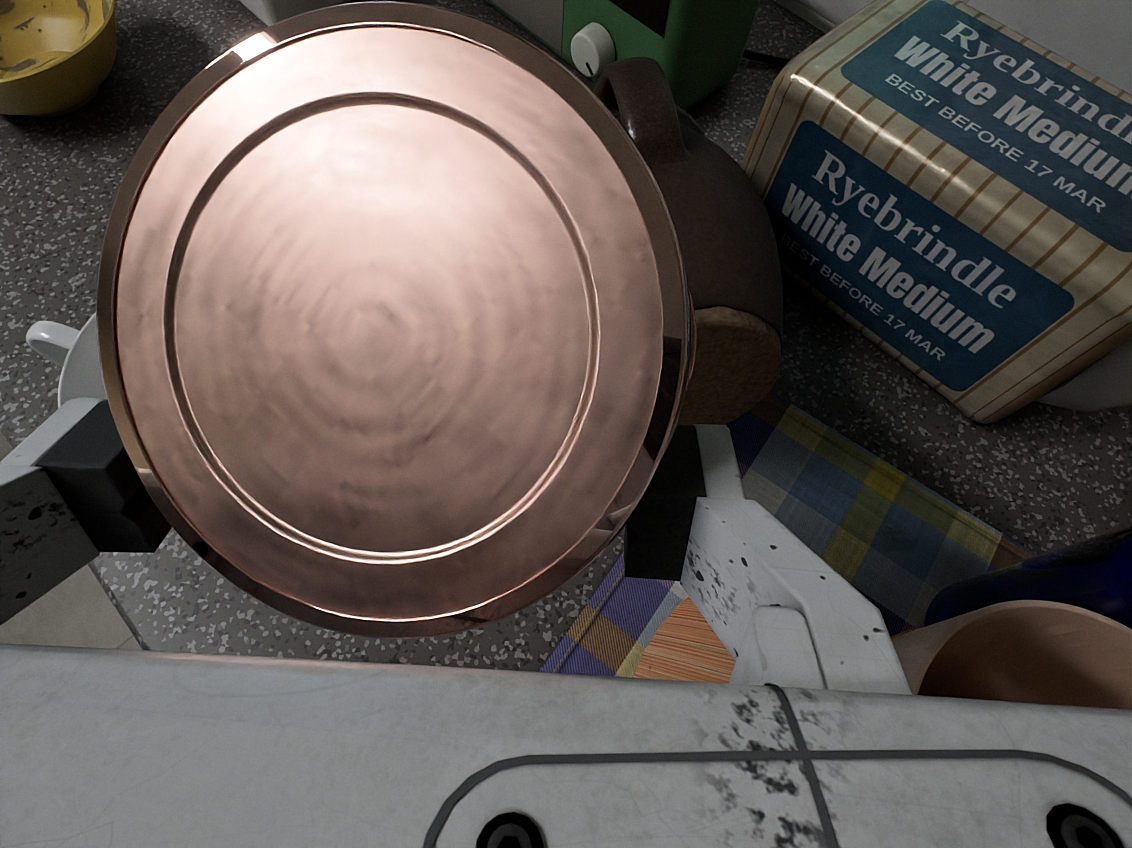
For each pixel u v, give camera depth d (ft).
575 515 0.257
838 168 1.032
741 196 0.892
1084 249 0.860
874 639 0.218
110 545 0.320
